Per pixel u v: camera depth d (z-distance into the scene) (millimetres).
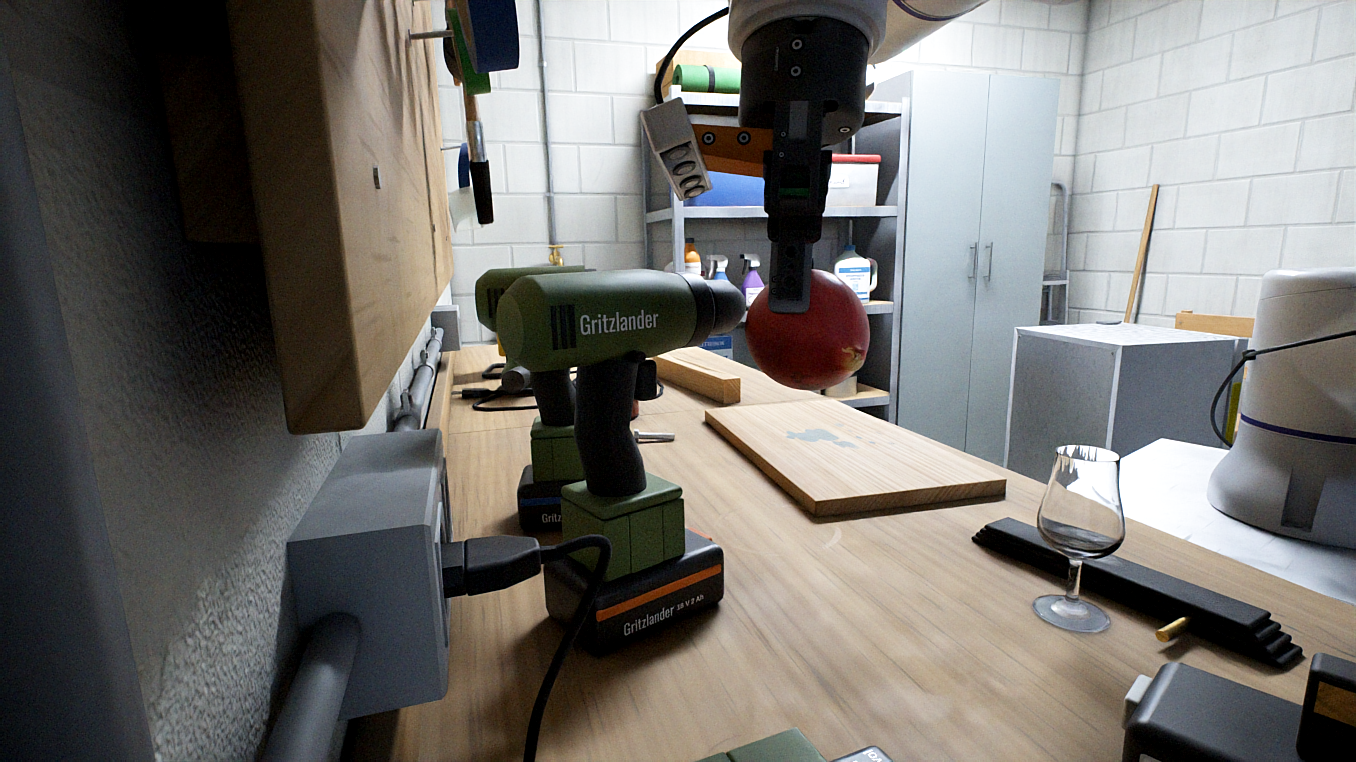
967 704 384
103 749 85
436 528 271
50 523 78
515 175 2685
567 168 2741
